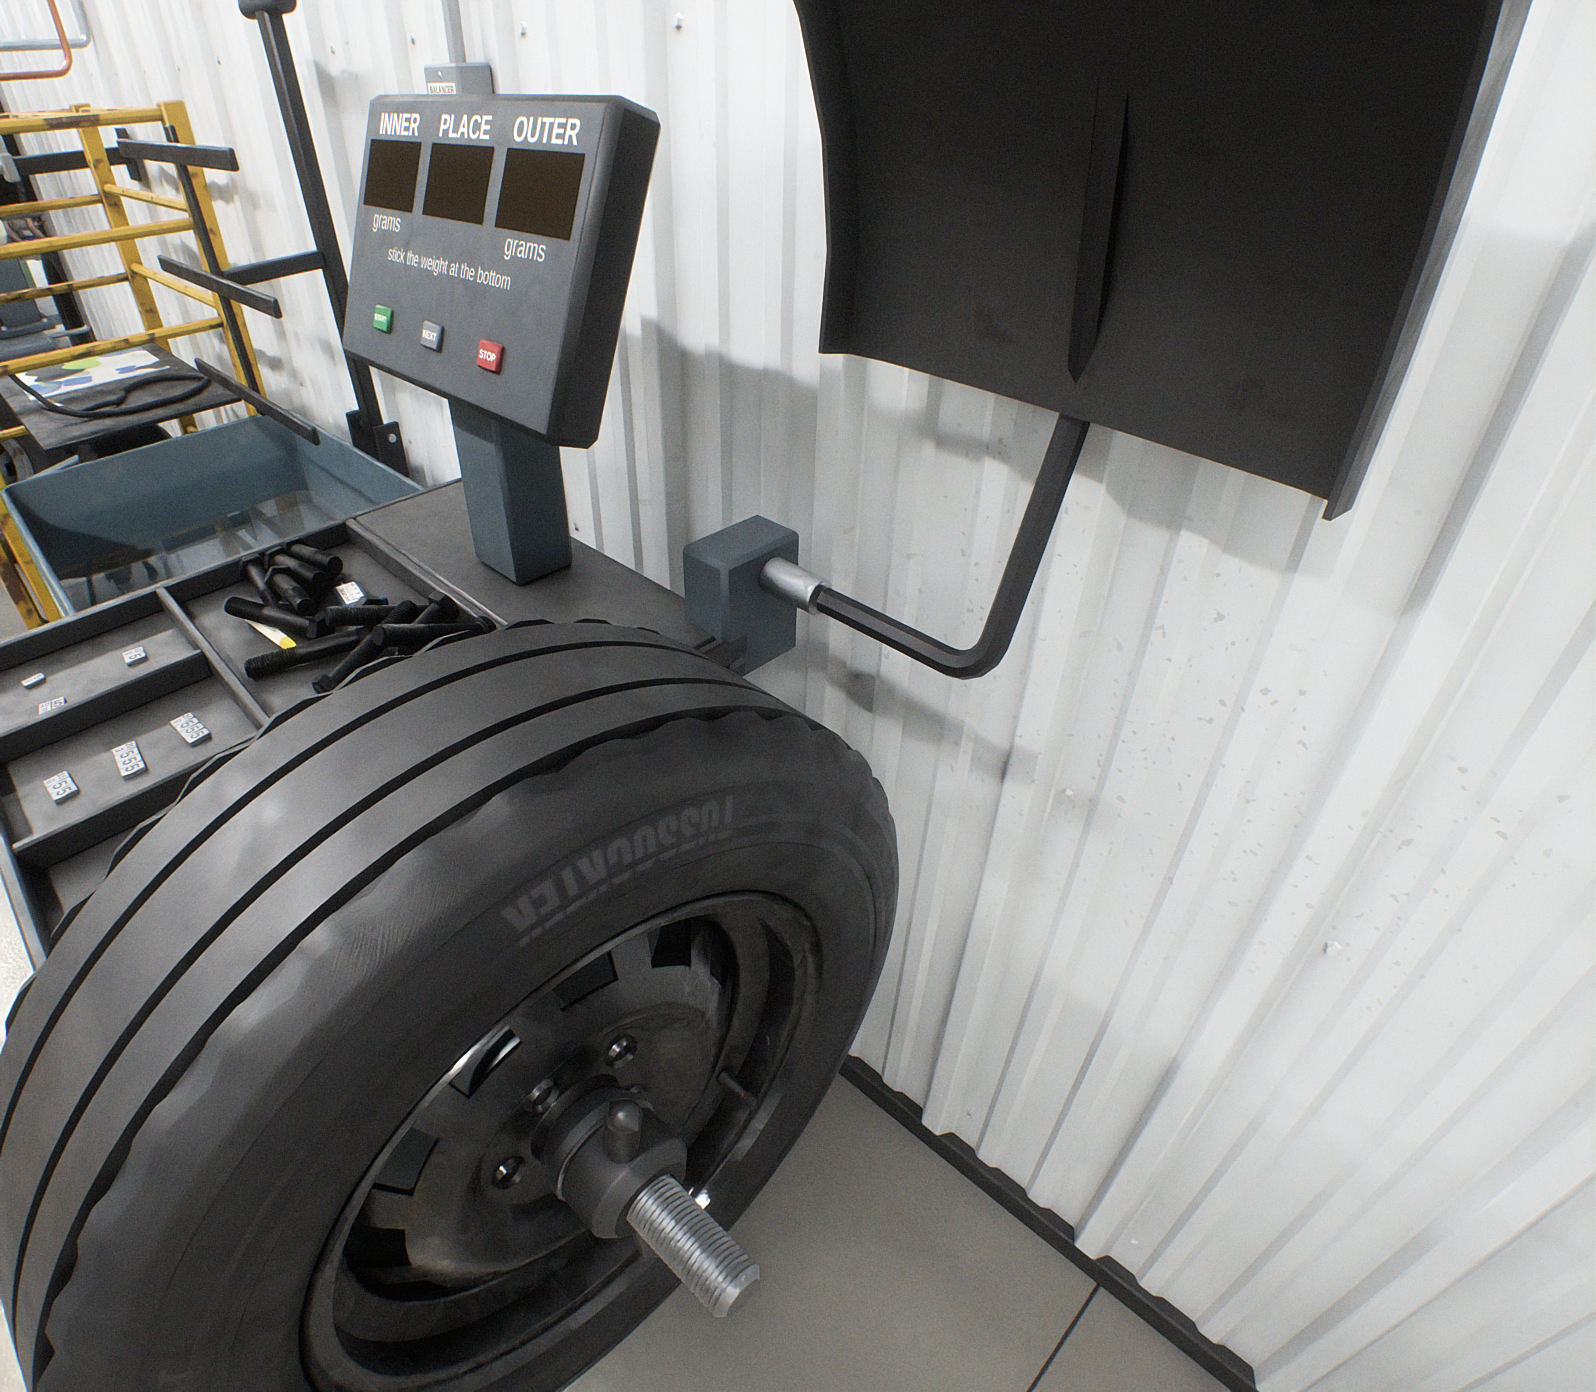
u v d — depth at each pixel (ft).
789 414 2.899
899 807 3.390
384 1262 1.675
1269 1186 2.855
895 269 2.170
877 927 2.280
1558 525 1.576
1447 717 1.869
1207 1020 2.668
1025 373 2.041
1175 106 1.521
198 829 1.280
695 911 1.729
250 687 2.621
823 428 2.737
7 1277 1.169
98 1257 1.030
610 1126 1.614
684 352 3.122
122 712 2.502
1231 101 1.451
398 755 1.329
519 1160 1.835
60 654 2.752
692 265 2.904
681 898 1.578
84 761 2.332
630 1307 2.274
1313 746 2.129
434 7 3.236
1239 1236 3.063
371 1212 1.562
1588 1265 2.128
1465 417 1.612
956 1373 3.470
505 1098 1.607
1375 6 1.219
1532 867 1.864
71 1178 1.073
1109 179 1.667
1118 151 1.630
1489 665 1.766
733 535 2.687
